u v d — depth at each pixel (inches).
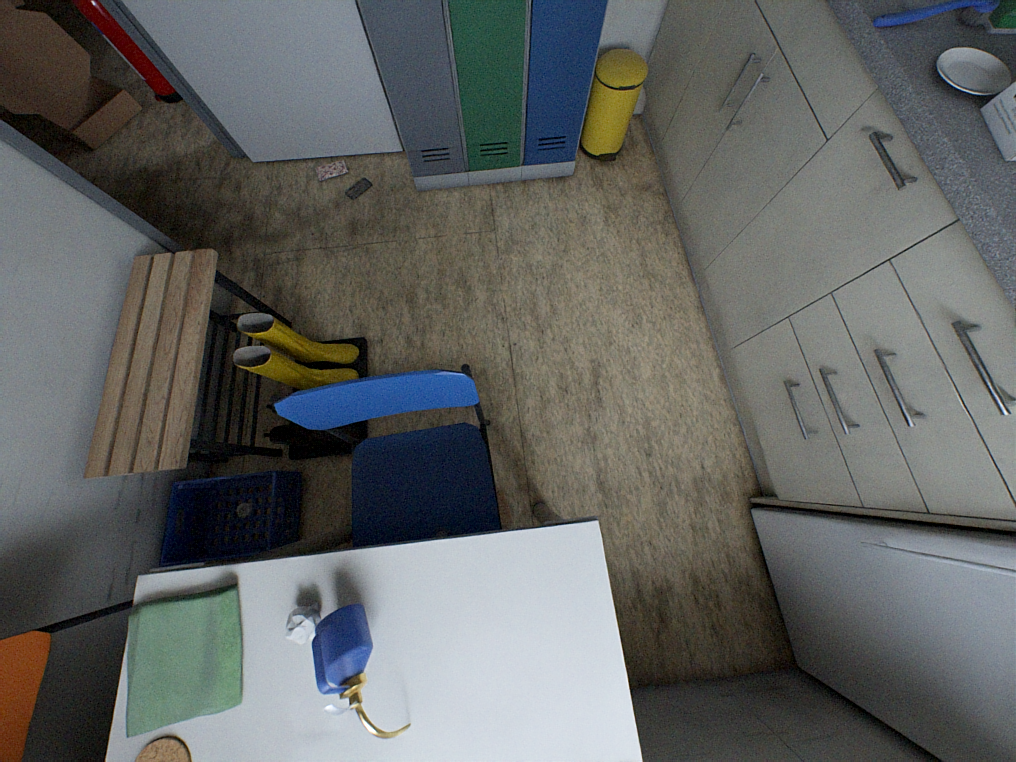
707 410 55.52
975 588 25.89
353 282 63.42
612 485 52.40
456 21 44.50
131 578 41.27
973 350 24.59
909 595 30.35
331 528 51.24
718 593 48.03
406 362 58.70
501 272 63.55
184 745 20.55
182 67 55.23
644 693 43.83
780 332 42.57
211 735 20.77
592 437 54.55
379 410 30.09
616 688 21.14
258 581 23.15
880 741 33.10
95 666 36.90
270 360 44.07
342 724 20.83
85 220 40.73
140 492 43.37
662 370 57.59
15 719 24.60
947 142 24.73
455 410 56.15
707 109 50.97
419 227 66.75
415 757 20.32
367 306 61.93
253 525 51.12
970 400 26.11
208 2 48.25
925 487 29.55
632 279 62.71
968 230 24.18
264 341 47.45
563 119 58.54
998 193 23.26
